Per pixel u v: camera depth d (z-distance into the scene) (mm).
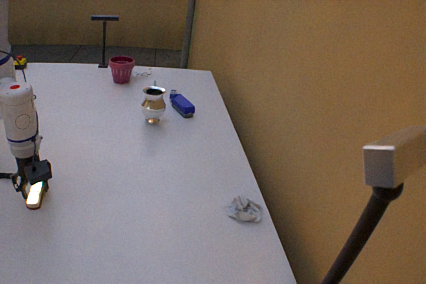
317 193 932
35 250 758
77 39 5012
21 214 852
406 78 584
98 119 1396
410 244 539
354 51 769
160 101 1376
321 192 909
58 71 1803
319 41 950
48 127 1278
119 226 902
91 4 4752
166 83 1847
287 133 1168
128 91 1686
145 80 1844
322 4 925
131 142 1283
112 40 5135
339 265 288
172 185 1100
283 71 1223
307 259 951
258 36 1527
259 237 951
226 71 2150
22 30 4719
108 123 1380
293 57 1136
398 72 608
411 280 515
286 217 1132
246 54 1713
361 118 741
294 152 1104
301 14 1071
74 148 1186
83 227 870
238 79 1850
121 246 841
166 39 5281
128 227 906
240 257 875
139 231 900
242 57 1787
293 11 1136
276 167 1253
